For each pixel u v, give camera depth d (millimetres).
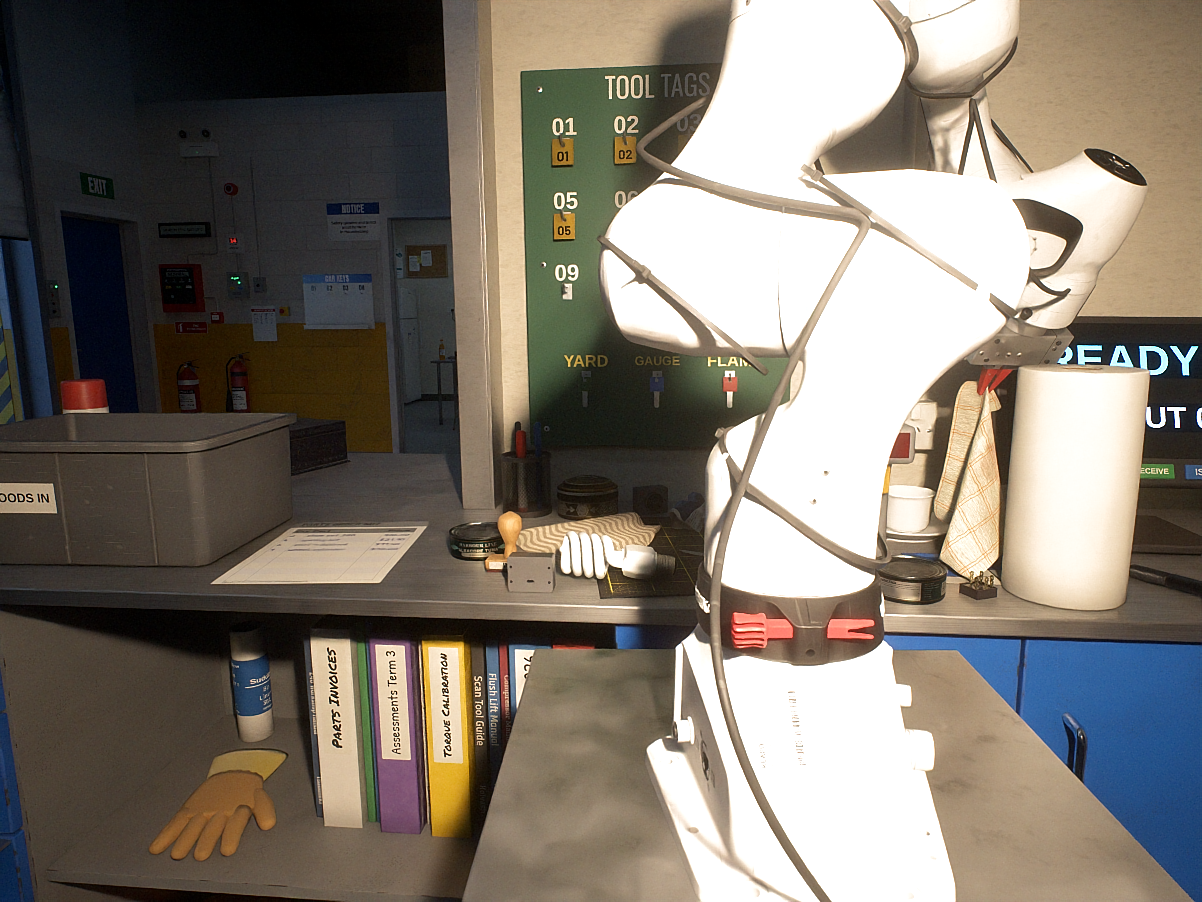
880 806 438
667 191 500
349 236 6812
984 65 723
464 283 1323
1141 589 969
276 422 1241
